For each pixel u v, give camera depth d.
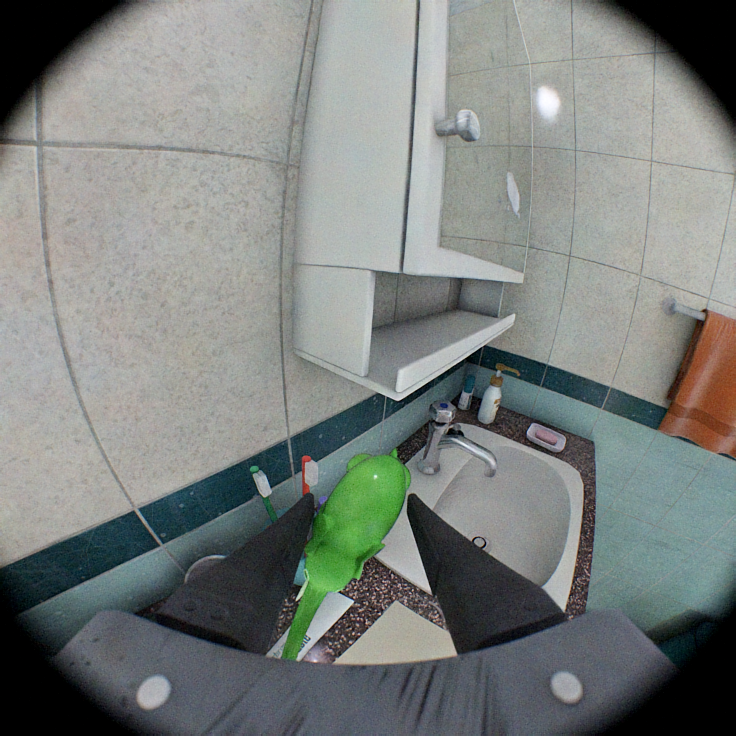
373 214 0.175
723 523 0.287
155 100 0.093
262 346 0.252
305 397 0.319
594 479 0.444
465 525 0.502
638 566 0.468
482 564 0.071
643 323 0.433
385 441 0.521
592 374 0.557
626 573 0.497
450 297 0.558
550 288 0.585
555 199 0.500
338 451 0.406
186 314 0.183
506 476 0.574
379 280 0.359
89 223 0.099
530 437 0.588
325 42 0.141
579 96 0.336
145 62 0.074
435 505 0.418
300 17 0.121
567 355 0.596
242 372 0.242
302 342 0.267
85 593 0.120
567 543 0.303
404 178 0.152
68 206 0.084
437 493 0.435
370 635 0.212
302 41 0.138
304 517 0.117
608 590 0.540
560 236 0.526
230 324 0.218
